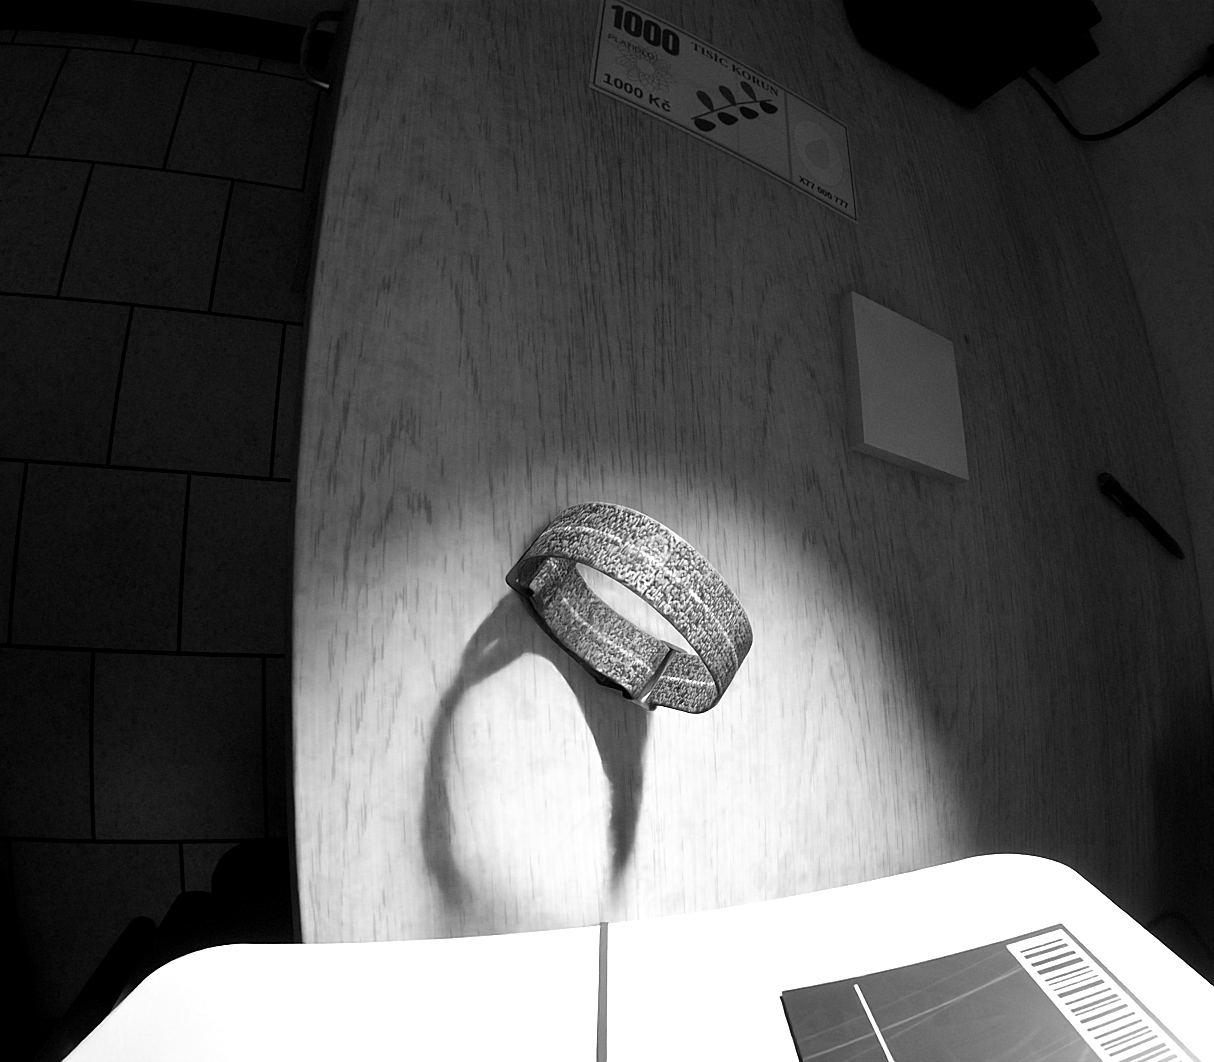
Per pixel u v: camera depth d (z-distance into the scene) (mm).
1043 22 374
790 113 358
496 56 274
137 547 816
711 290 300
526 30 285
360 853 195
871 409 320
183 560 841
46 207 815
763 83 353
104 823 735
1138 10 523
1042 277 462
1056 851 346
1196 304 515
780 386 307
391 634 213
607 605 242
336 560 209
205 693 824
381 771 203
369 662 208
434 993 51
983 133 474
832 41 401
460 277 246
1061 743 363
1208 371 508
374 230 234
